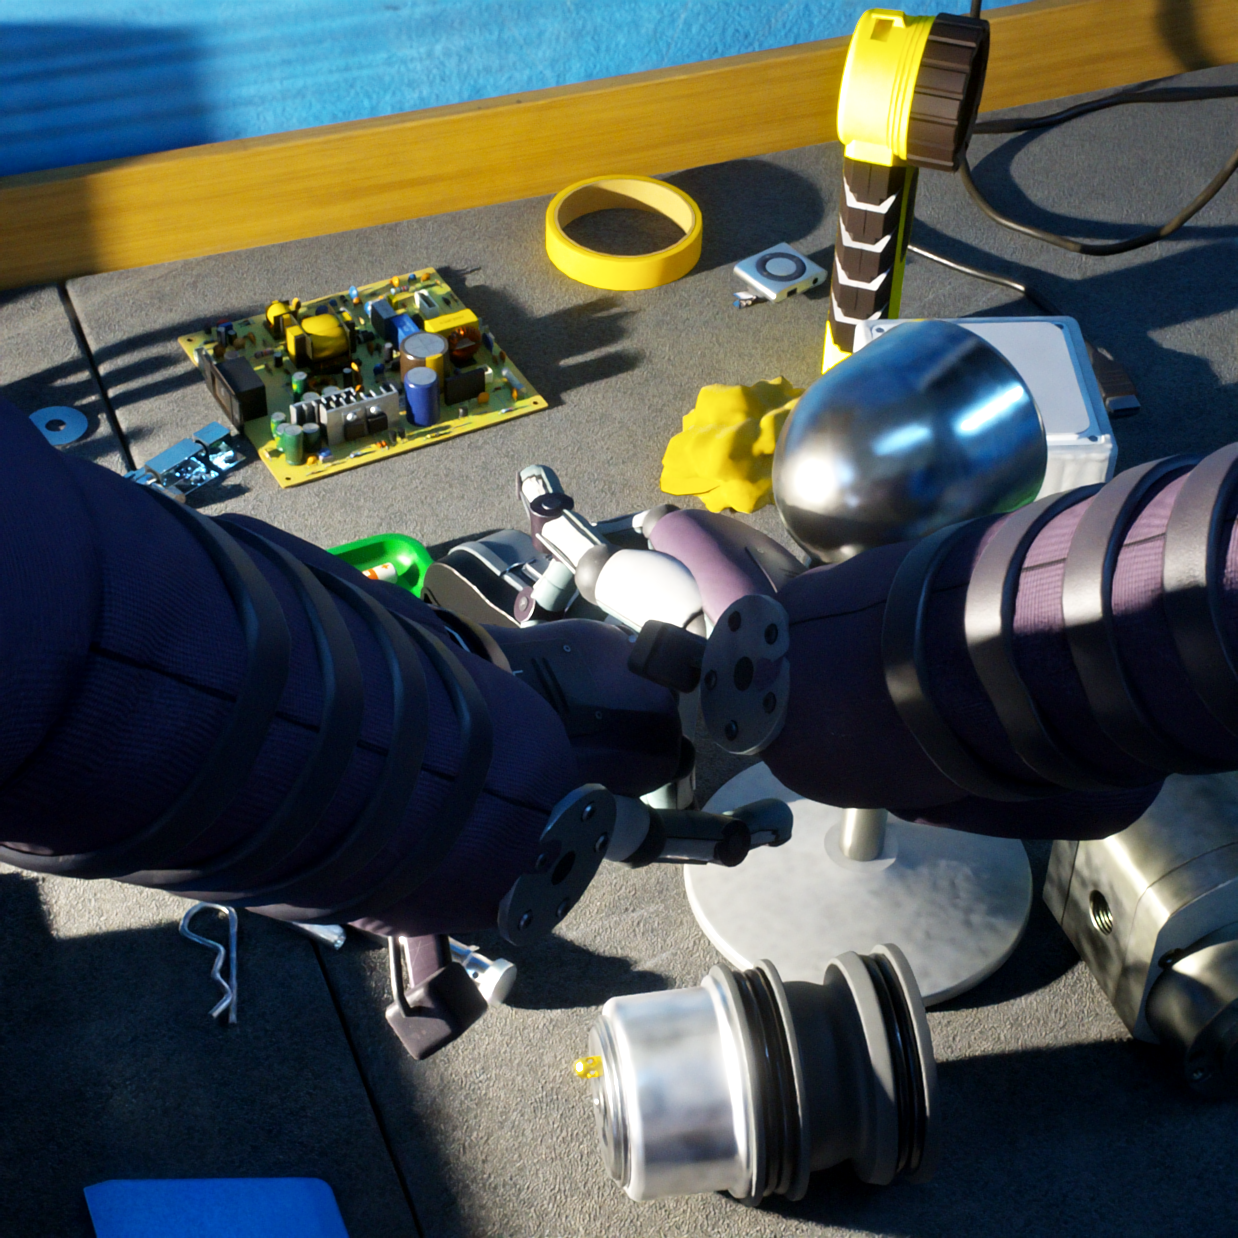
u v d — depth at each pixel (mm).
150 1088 1042
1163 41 1626
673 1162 959
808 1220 1006
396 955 720
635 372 1398
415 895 608
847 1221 1006
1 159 1418
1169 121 1598
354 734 535
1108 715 620
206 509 1303
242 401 1340
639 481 1330
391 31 1452
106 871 502
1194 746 616
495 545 1159
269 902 570
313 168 1460
